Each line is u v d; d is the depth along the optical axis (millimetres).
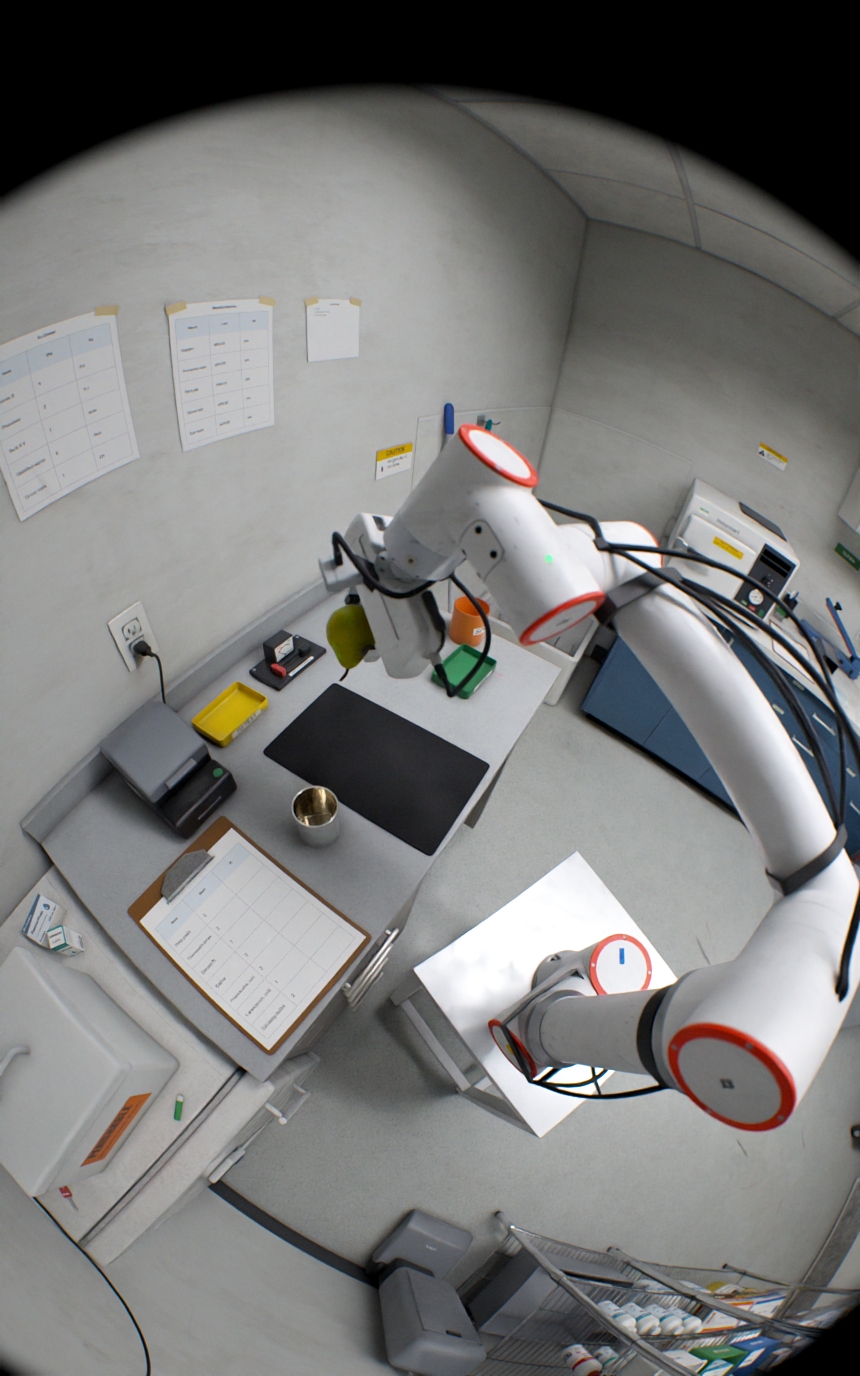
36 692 531
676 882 1629
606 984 558
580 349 1132
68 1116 310
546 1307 584
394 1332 398
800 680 1132
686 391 1013
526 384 1159
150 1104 470
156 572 615
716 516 1026
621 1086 1181
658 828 1772
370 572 405
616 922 823
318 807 699
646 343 937
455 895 1577
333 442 741
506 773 1884
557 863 1663
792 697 255
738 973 221
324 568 388
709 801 1872
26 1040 349
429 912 1537
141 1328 192
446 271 529
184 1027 557
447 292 592
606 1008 380
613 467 1511
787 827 250
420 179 230
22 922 604
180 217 151
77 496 413
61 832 659
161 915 599
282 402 576
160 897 615
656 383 1069
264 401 546
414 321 618
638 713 1797
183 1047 540
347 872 665
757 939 239
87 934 615
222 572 741
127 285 215
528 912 832
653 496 1496
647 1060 283
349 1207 948
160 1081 473
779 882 251
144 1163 421
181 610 711
